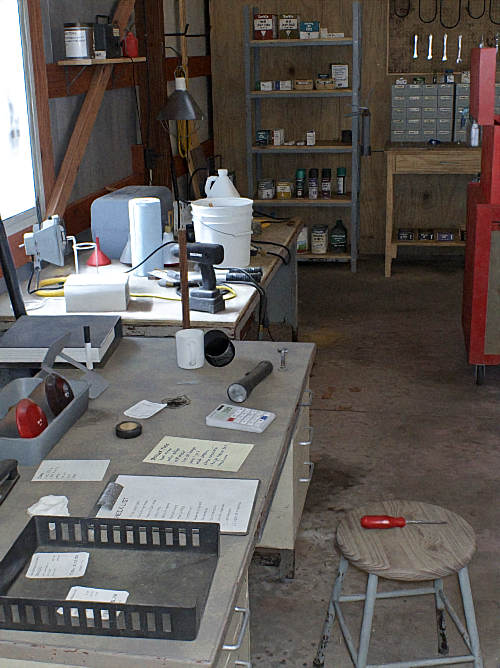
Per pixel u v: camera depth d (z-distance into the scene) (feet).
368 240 22.396
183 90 15.358
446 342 16.107
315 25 20.047
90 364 8.273
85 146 13.184
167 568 5.090
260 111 21.864
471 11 20.292
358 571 9.147
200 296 9.618
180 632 4.451
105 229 12.116
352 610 8.514
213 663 4.348
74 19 13.255
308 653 7.921
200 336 8.254
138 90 16.484
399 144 20.477
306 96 20.246
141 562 5.157
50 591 4.896
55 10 12.539
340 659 7.829
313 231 21.401
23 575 5.054
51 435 6.628
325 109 21.610
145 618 4.447
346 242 21.418
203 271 9.570
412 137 21.433
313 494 10.756
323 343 16.215
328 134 21.778
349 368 14.934
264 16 20.066
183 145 18.893
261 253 12.086
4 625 4.575
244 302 9.998
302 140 21.888
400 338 16.394
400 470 11.305
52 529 5.552
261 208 22.594
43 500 5.575
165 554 5.233
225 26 21.428
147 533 5.244
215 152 22.399
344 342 16.251
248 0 21.153
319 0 20.876
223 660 4.981
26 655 4.502
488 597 8.650
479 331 13.550
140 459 6.496
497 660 7.753
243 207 11.273
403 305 18.465
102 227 12.118
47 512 5.488
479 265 13.248
